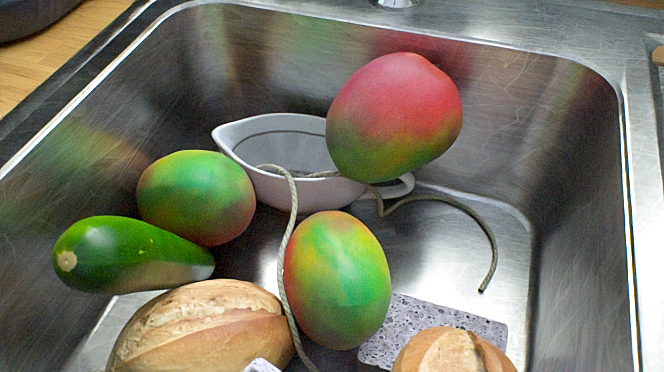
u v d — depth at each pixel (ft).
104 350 1.487
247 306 1.316
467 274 1.645
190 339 1.202
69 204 1.372
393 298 1.515
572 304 1.237
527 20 1.564
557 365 1.222
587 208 1.326
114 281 1.072
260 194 1.670
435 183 1.880
